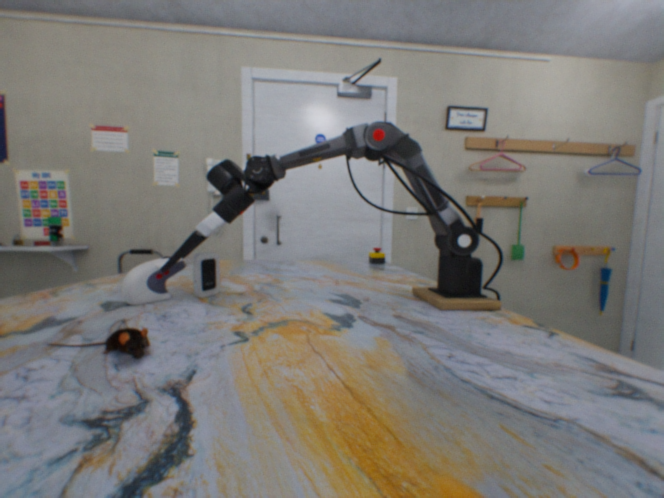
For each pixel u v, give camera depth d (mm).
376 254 1131
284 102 1478
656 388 229
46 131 1381
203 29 1392
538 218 1669
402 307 469
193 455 154
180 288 595
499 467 149
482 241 1648
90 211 1432
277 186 1513
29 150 1381
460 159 1592
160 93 1414
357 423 182
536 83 1594
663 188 1595
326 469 146
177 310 432
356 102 1513
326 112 1503
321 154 501
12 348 287
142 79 1401
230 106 1451
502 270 1676
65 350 284
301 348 297
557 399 212
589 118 1643
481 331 359
